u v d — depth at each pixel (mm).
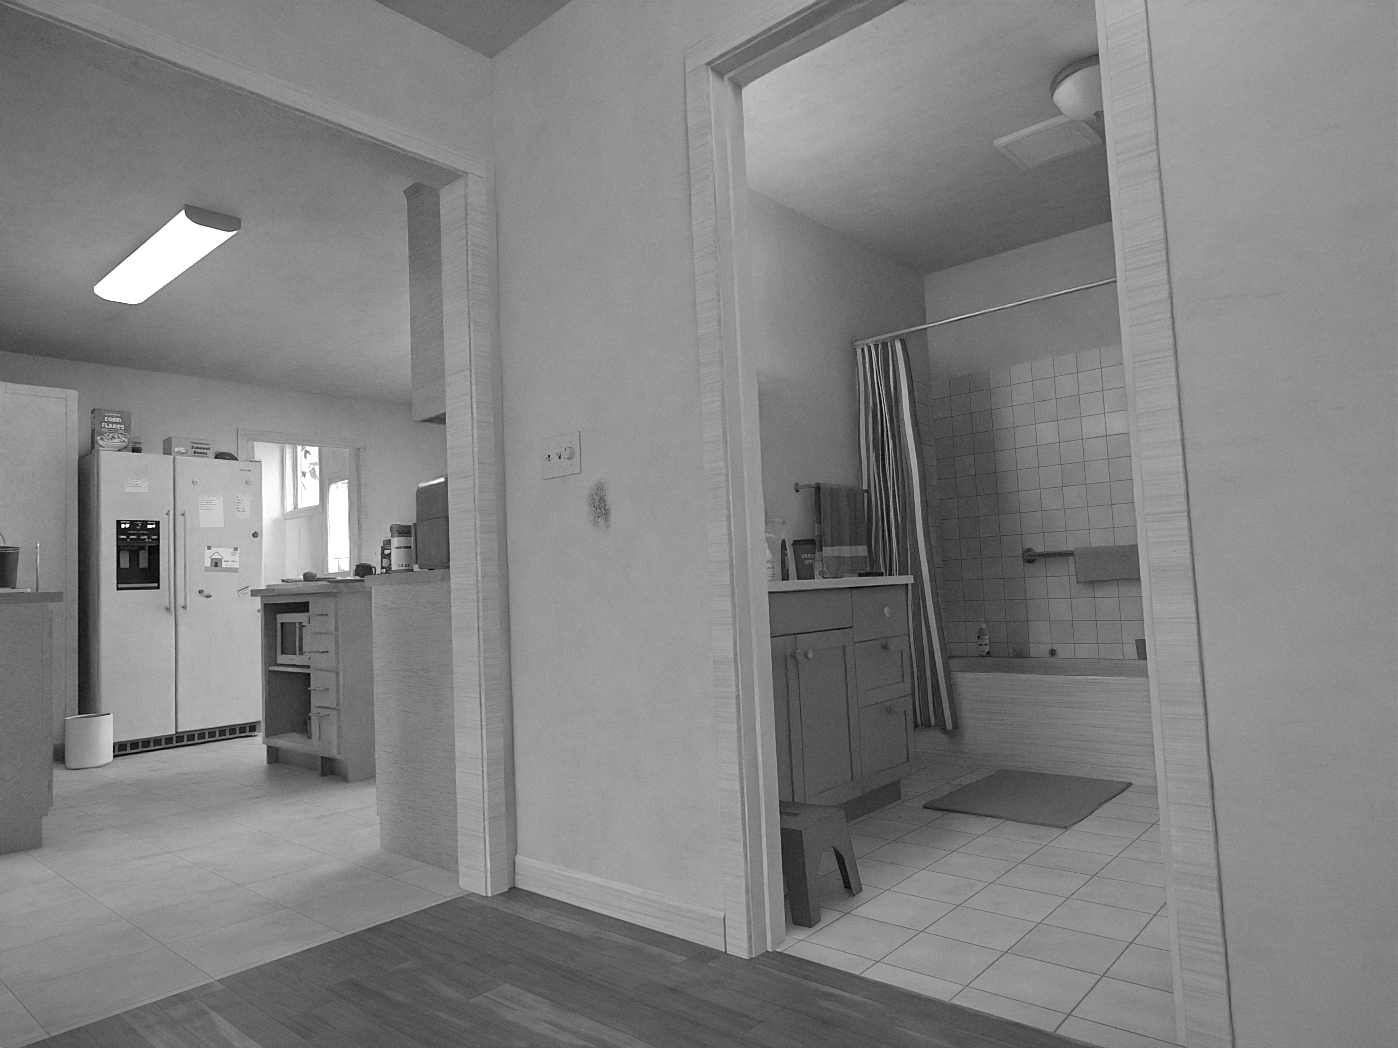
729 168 2101
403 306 4895
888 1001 1721
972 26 2620
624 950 2021
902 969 1858
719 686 2009
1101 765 3418
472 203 2558
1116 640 4089
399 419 7355
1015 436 4421
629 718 2223
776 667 2655
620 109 2287
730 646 1990
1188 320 1402
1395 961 1218
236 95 2109
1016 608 4401
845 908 2216
